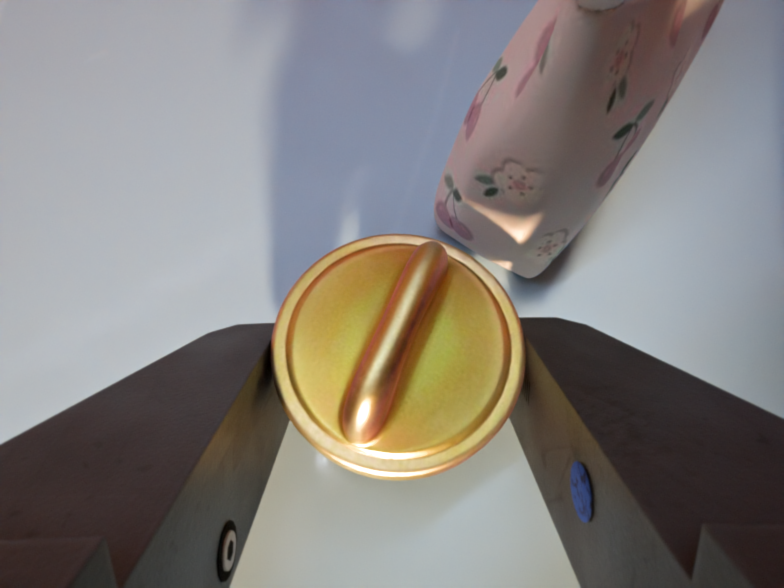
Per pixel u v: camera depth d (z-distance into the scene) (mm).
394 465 92
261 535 121
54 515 56
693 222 160
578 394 80
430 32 195
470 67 187
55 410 133
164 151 169
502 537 122
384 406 87
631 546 58
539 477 95
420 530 122
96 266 151
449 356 99
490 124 106
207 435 71
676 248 156
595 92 93
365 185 164
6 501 59
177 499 59
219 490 73
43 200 160
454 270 108
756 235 158
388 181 165
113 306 145
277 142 171
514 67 105
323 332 101
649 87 104
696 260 154
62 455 68
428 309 100
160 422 75
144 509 57
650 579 54
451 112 178
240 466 83
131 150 169
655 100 109
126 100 178
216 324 143
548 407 89
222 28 194
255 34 193
